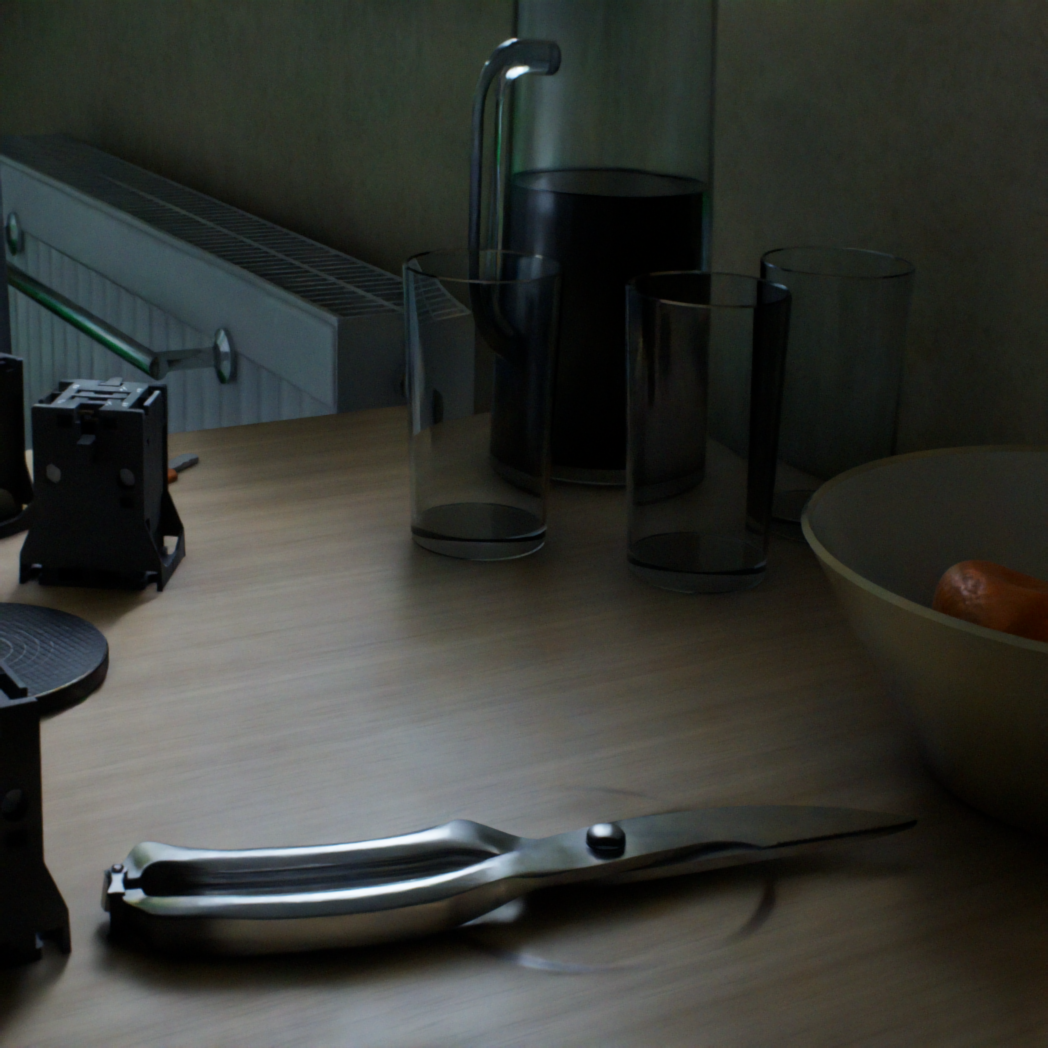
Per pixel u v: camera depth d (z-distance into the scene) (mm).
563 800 653
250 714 706
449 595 826
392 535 895
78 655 730
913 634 612
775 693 744
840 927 583
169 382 1488
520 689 737
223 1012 527
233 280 1367
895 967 563
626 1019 532
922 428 981
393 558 866
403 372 1262
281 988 539
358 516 918
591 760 682
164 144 1796
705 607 826
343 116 1487
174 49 1756
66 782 650
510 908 585
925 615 601
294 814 635
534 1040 521
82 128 1978
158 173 1815
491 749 687
